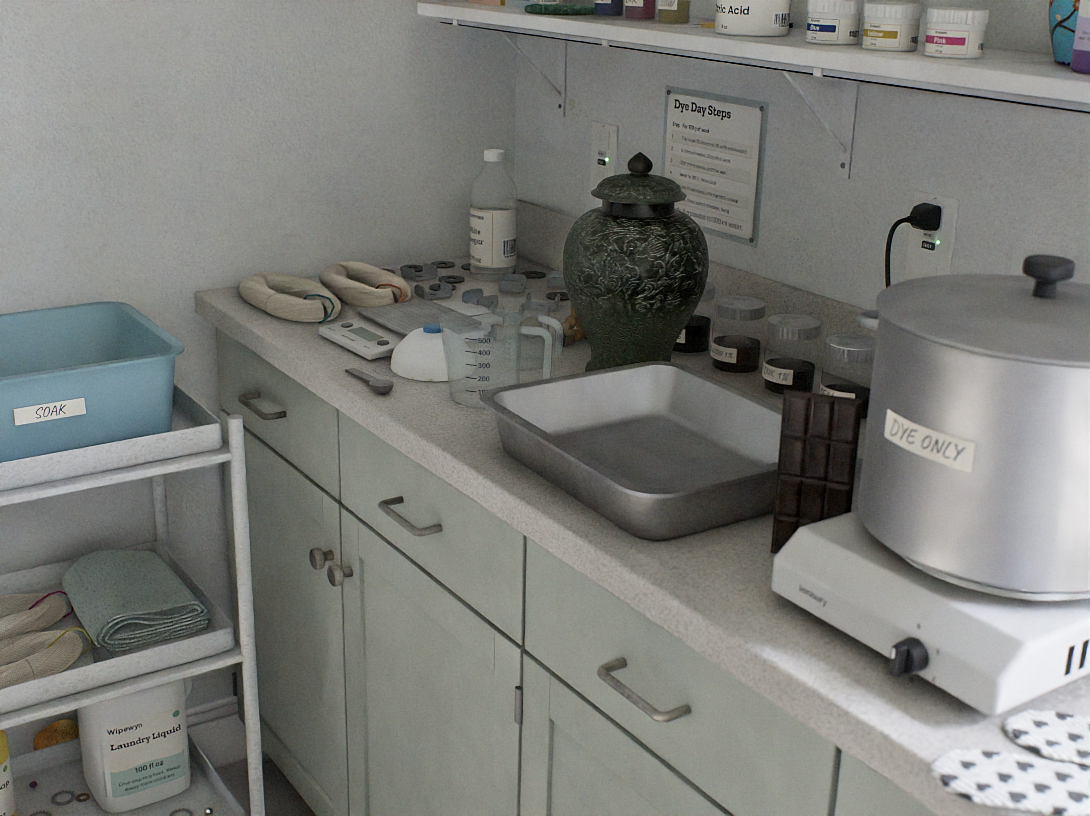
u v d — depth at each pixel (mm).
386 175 2331
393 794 1915
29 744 2268
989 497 1037
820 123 1817
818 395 1231
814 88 1815
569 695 1444
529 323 1957
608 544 1315
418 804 1847
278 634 2208
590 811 1462
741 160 1952
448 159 2390
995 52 1502
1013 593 1081
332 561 1941
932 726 1025
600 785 1435
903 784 1006
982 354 1007
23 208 2008
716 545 1319
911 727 1023
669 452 1537
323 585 2005
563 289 2239
